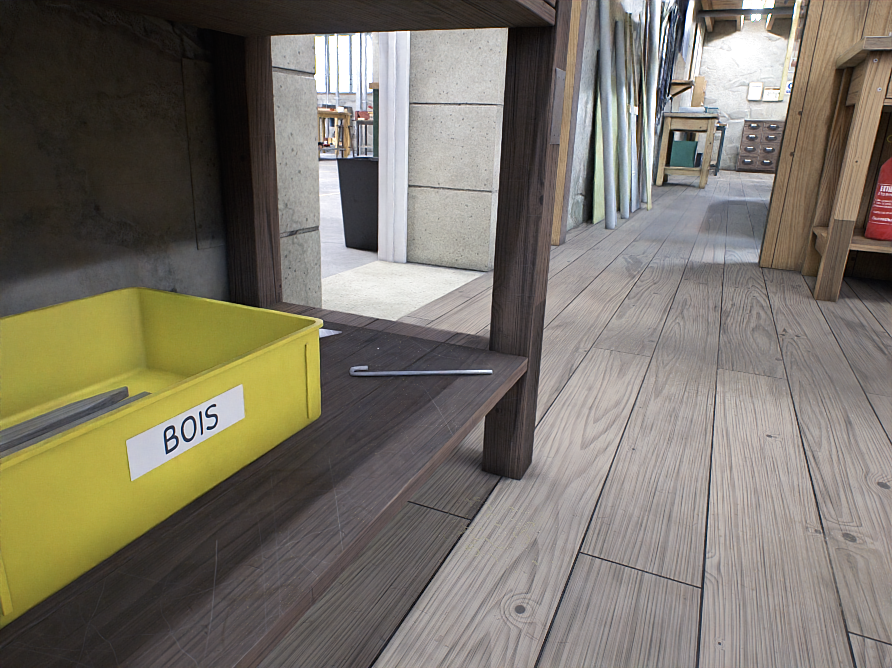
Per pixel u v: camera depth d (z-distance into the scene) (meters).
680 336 1.808
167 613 0.432
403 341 1.009
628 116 5.073
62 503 0.437
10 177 0.797
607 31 3.598
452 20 0.801
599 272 2.631
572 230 3.790
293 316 0.715
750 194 6.977
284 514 0.548
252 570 0.477
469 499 0.964
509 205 0.906
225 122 1.079
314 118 1.348
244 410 0.601
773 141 11.917
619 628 0.721
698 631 0.721
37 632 0.412
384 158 2.584
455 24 0.830
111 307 0.786
